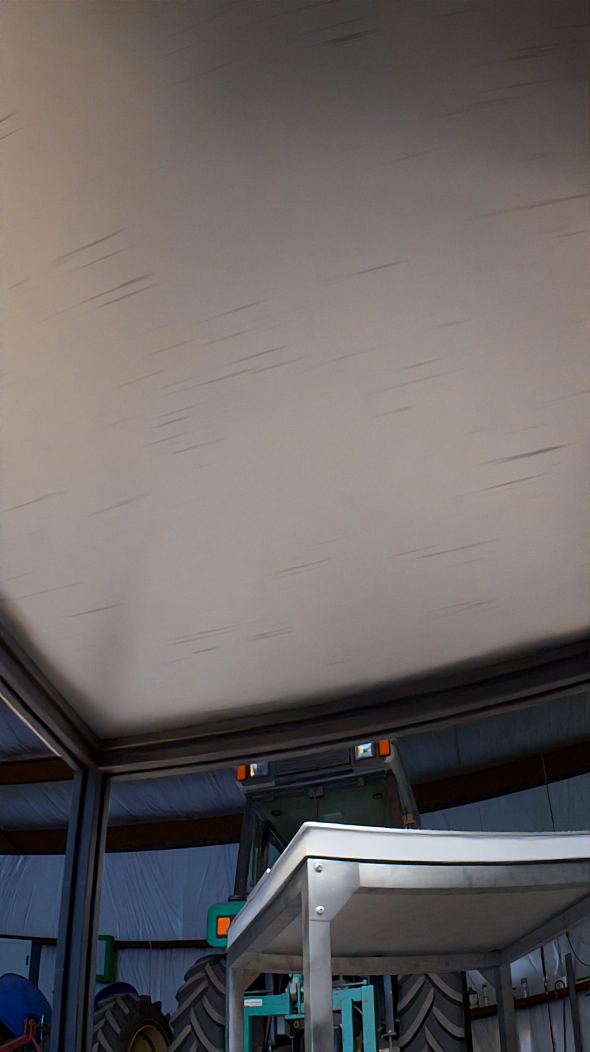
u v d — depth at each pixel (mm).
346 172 494
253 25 418
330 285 560
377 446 674
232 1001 1575
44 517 728
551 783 7406
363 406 642
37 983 7605
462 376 620
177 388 624
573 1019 5470
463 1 402
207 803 7893
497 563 792
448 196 506
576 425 657
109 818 8296
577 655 897
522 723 6944
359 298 568
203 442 667
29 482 694
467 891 1226
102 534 747
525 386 627
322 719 974
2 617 845
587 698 6700
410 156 485
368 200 510
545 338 591
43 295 553
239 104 457
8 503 712
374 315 579
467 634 882
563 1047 5627
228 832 8065
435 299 568
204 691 956
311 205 512
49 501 712
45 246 523
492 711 925
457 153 482
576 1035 5361
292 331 588
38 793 7983
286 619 850
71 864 933
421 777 7617
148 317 574
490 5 403
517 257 539
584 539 769
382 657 909
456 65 435
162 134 469
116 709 990
